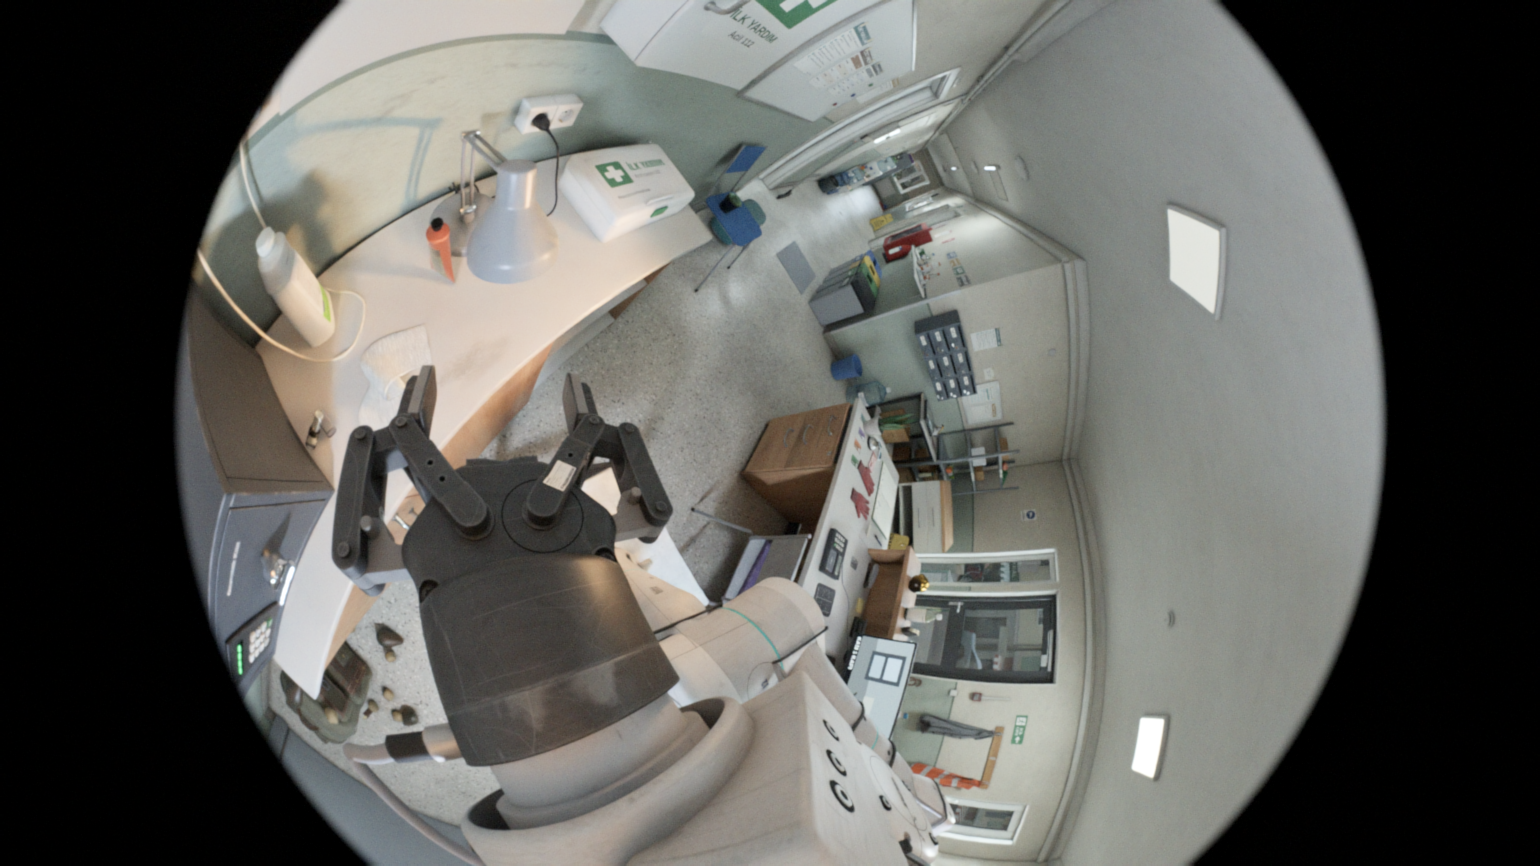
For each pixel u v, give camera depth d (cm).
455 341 31.9
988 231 290.7
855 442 158.9
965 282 228.2
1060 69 46.9
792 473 166.3
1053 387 241.0
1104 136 54.9
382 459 5.1
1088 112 53.5
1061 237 173.1
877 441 172.6
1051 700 131.0
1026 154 155.7
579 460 10.6
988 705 165.7
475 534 6.1
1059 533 241.0
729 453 186.6
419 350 26.3
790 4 21.3
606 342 132.3
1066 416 253.5
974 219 355.9
